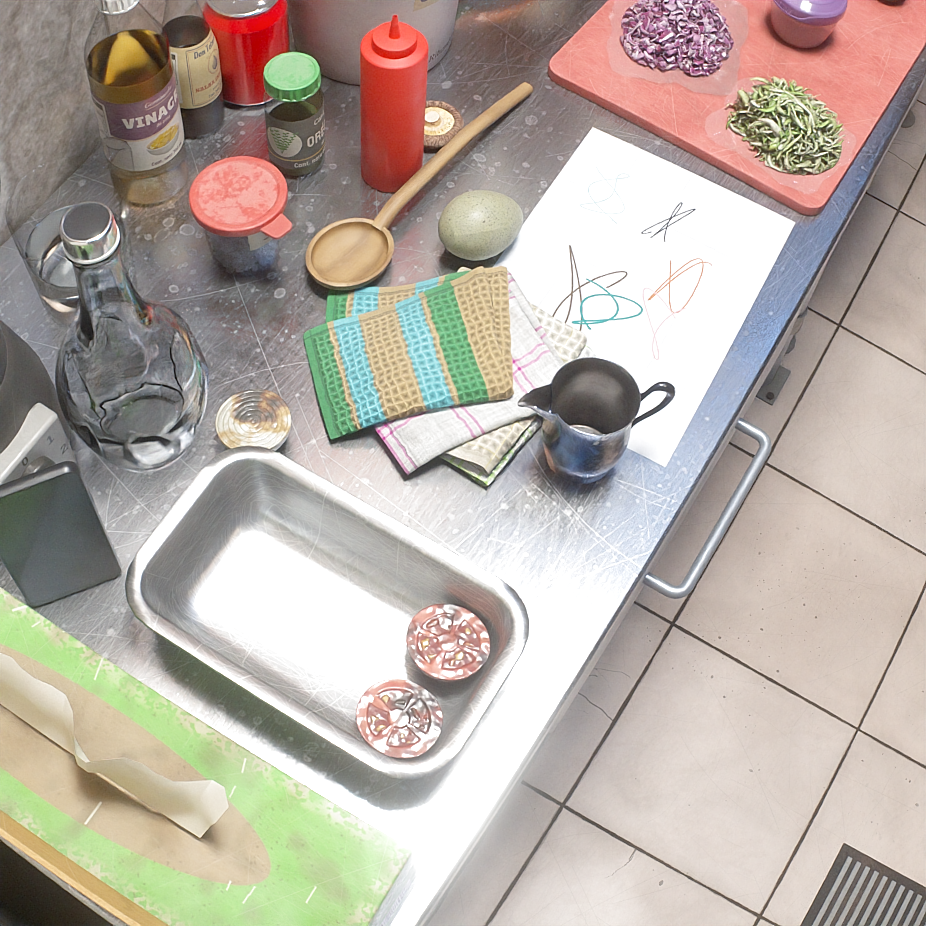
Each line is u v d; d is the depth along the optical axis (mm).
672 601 1938
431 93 1198
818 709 1863
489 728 907
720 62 1217
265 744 892
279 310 1068
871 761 1826
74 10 1010
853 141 1187
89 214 782
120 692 779
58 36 1011
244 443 973
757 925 1701
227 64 1121
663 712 1852
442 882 851
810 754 1828
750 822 1775
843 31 1266
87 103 1104
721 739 1835
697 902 1715
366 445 1011
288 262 1093
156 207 1116
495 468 995
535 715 913
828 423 2106
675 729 1840
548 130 1183
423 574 919
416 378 997
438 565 899
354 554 950
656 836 1761
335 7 1102
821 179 1159
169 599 924
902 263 2284
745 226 1140
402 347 1015
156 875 722
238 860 732
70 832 730
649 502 1001
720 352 1072
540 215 1131
